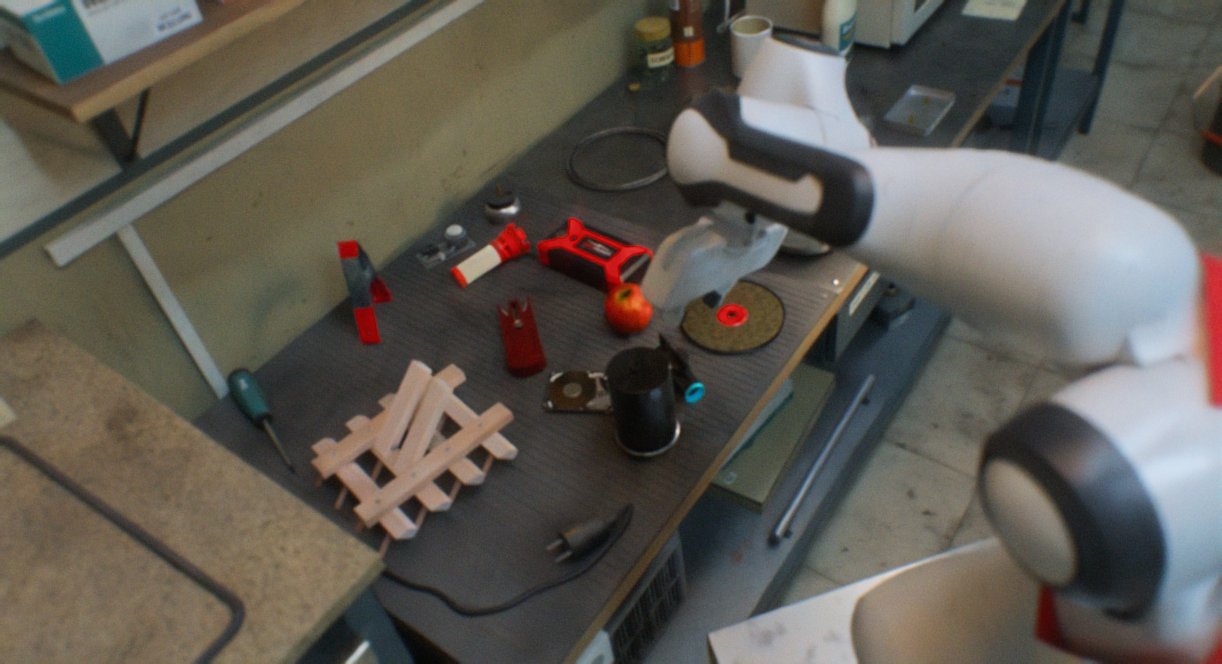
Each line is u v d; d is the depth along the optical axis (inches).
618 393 40.54
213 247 47.53
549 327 51.35
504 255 55.05
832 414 76.50
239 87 45.74
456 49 57.00
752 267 39.57
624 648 59.02
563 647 37.07
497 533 41.56
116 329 44.62
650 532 40.58
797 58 31.22
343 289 55.88
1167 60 126.93
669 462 43.32
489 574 40.00
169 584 29.16
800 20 71.96
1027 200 19.87
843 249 24.09
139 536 30.37
